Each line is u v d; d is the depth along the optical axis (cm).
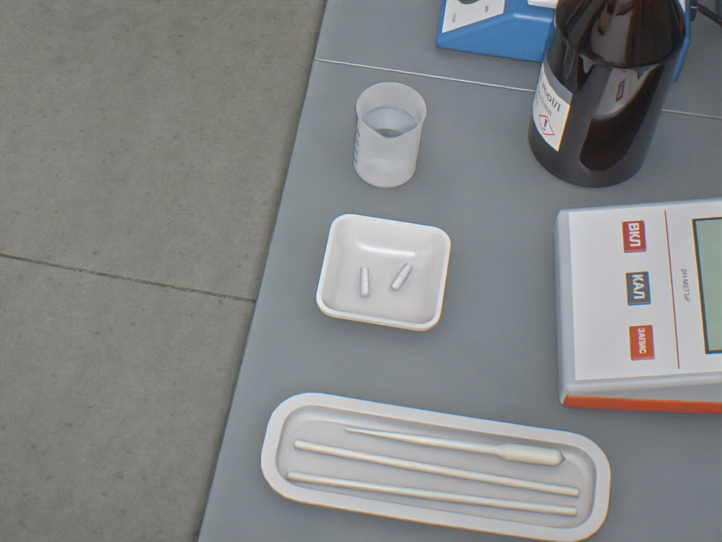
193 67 242.6
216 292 211.9
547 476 95.7
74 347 206.0
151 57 244.4
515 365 102.4
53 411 198.8
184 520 186.8
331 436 98.7
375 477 96.4
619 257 103.4
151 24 249.6
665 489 94.8
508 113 118.8
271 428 98.1
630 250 103.4
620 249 103.9
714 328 97.2
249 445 98.9
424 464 96.2
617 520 93.4
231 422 100.2
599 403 97.9
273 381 102.4
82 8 252.7
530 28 118.7
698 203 104.8
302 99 237.1
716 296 98.9
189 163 228.7
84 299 211.7
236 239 218.4
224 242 218.1
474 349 103.5
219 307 210.1
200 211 222.2
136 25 249.5
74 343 206.5
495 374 102.0
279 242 110.8
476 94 120.4
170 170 227.8
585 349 98.9
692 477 95.3
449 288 107.3
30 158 230.2
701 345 96.6
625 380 96.5
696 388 95.5
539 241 109.9
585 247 104.8
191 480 190.9
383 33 125.4
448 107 119.5
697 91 119.7
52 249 218.0
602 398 97.5
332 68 122.9
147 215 221.9
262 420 100.2
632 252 103.4
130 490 190.1
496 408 100.1
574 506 94.0
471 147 116.5
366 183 114.4
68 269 215.4
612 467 96.3
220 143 231.3
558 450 95.7
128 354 205.0
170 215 221.8
